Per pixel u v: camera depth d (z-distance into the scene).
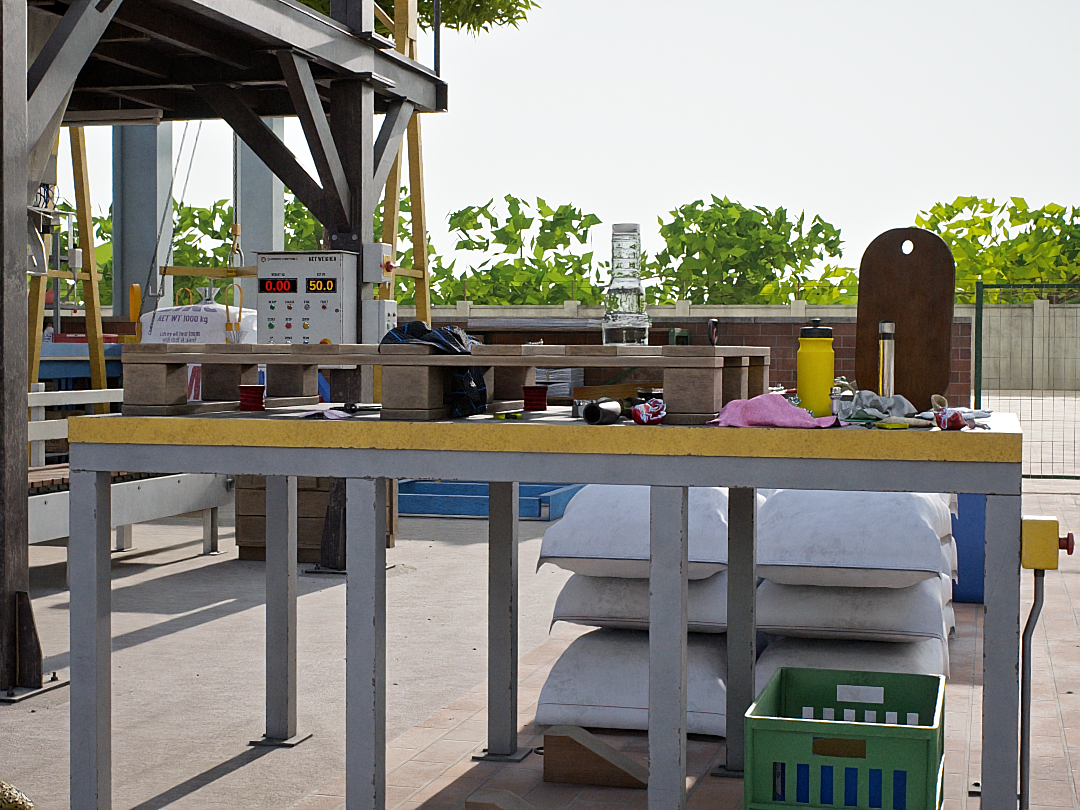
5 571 4.823
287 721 4.269
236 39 7.407
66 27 5.213
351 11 7.456
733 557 3.968
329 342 7.333
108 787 3.402
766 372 3.844
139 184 14.523
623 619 4.513
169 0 6.584
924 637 4.361
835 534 4.270
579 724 4.390
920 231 3.602
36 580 7.228
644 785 3.843
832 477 2.972
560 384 12.530
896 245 3.634
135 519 7.436
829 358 3.460
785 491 4.432
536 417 3.437
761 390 3.802
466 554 8.232
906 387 3.628
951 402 12.351
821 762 3.227
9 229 4.819
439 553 8.266
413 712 4.642
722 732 4.288
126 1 6.493
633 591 4.558
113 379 14.069
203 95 7.693
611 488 4.533
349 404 3.649
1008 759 2.910
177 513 7.819
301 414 3.525
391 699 4.812
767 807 3.250
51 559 7.947
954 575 5.991
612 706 4.380
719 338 12.770
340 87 7.480
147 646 5.645
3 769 3.989
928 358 3.598
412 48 11.426
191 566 7.721
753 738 3.258
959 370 12.330
